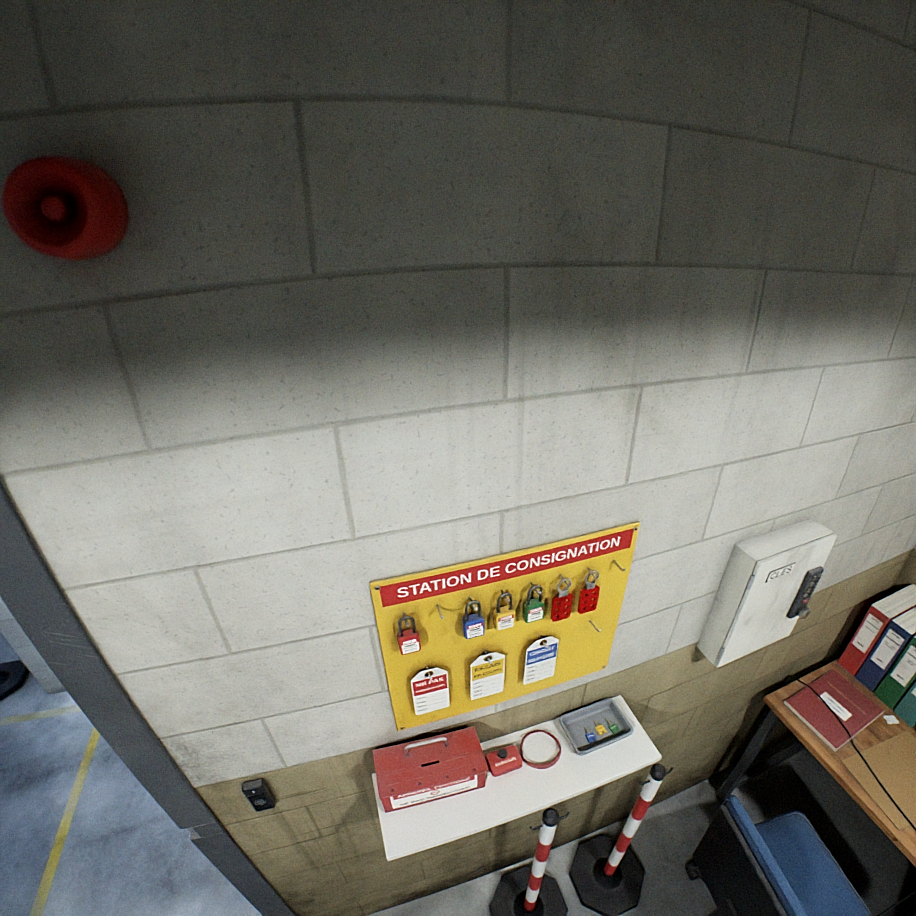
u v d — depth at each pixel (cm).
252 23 40.5
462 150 52.7
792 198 69.5
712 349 78.4
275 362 57.5
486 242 58.9
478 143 52.9
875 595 160.4
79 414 52.1
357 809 111.3
